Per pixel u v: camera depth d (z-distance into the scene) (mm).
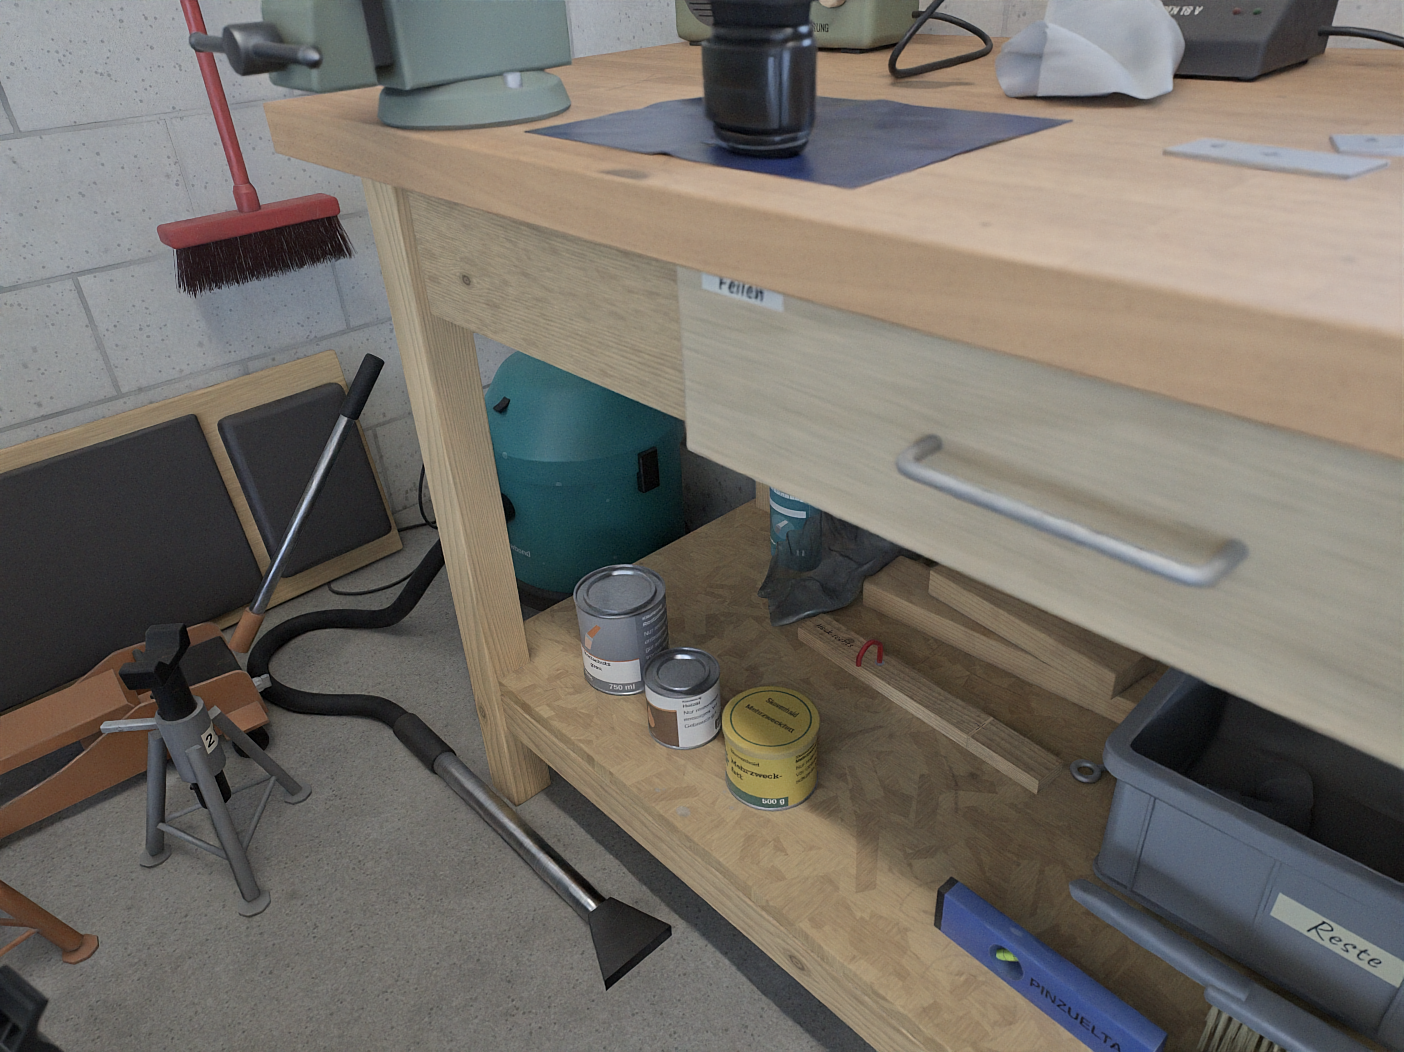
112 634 1606
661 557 1476
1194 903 884
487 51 762
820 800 1057
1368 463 392
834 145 633
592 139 694
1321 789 1034
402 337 1041
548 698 1217
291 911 1236
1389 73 758
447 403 1057
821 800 1057
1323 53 824
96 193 1513
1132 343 398
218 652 1529
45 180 1465
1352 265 390
